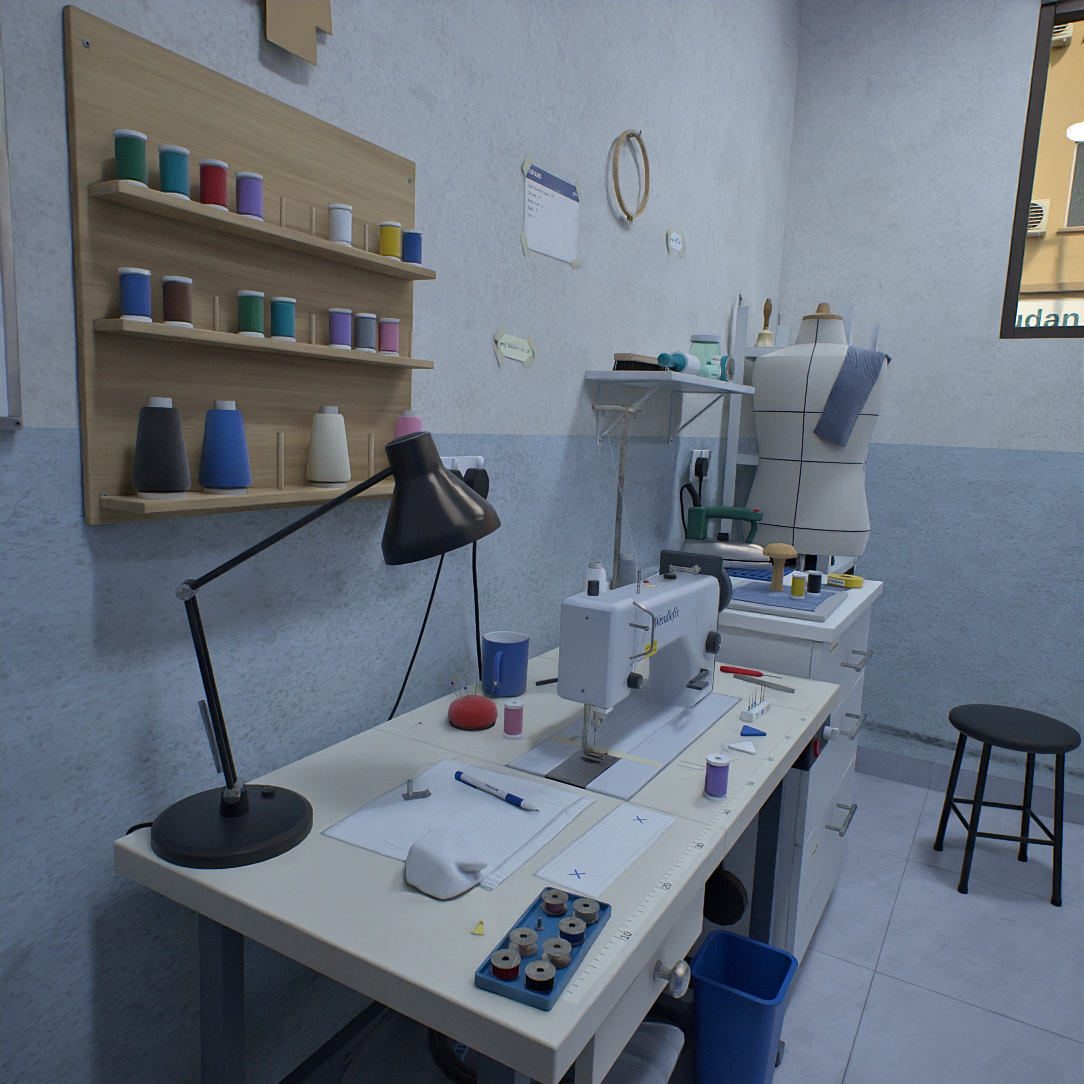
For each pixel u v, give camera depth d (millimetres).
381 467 1250
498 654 1382
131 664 944
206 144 938
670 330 2193
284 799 972
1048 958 2016
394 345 1184
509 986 680
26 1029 886
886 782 2988
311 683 1193
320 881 840
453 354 1395
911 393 2842
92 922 938
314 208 1045
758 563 2147
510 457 1584
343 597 1230
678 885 861
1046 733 2229
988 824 2699
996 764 2832
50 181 812
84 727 904
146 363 904
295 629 1154
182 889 848
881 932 2088
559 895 802
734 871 1755
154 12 884
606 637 1089
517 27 1451
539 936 760
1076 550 2651
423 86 1259
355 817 974
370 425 1219
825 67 2871
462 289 1397
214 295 968
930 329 2793
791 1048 1684
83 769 908
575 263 1713
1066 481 2645
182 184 873
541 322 1627
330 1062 1113
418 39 1238
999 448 2728
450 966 719
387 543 889
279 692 1142
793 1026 1746
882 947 2027
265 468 1060
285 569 1126
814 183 2927
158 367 916
